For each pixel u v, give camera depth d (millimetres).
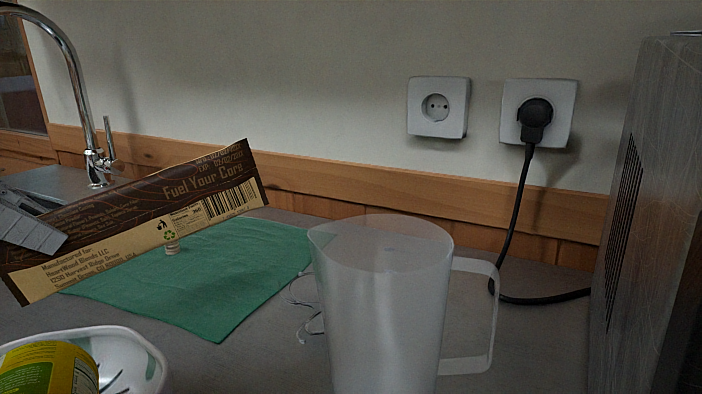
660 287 165
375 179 700
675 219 159
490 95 584
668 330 144
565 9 515
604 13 498
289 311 496
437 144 640
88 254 310
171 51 839
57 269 302
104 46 926
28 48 1058
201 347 441
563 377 395
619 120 523
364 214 742
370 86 663
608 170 545
